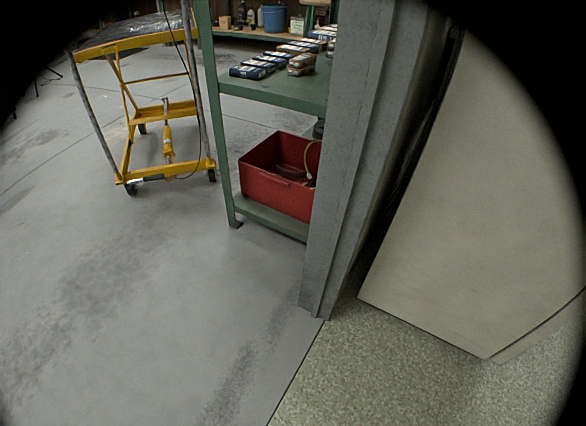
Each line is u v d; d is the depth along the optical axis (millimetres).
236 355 832
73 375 779
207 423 721
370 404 754
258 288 973
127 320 893
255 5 2706
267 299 948
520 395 753
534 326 606
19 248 1076
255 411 741
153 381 781
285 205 984
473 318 705
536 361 814
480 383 781
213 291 964
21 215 1202
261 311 920
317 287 793
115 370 795
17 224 1166
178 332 872
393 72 335
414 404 752
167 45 3005
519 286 563
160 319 898
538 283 530
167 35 809
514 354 705
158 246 1082
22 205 1247
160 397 756
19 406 710
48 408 717
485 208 497
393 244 684
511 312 621
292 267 1030
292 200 948
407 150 956
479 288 630
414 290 755
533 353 832
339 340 864
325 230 616
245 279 995
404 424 721
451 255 614
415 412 739
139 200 1247
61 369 788
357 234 575
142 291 959
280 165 1198
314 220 612
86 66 2741
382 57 320
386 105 372
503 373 797
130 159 1455
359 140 420
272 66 723
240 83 685
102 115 1822
